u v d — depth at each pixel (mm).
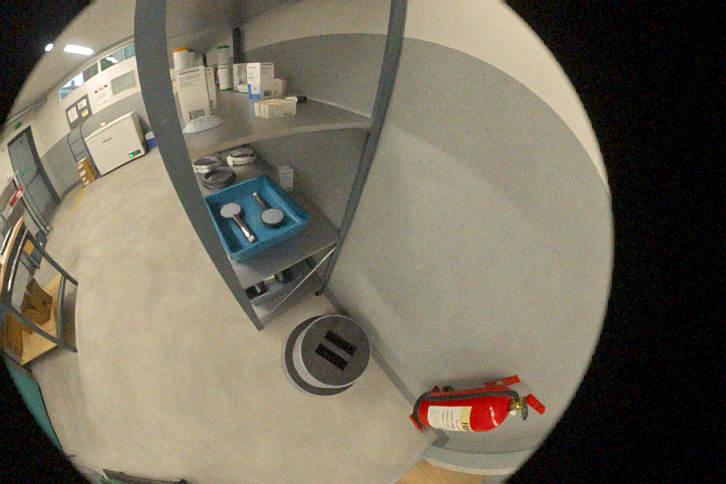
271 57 549
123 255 1186
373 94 341
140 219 1460
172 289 1062
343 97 415
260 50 573
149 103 129
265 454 525
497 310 255
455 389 395
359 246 650
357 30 250
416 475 329
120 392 559
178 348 835
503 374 219
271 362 851
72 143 1405
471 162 235
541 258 144
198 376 757
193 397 677
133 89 1810
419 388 587
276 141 845
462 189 274
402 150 359
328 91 444
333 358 707
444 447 372
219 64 601
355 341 586
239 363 833
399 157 374
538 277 152
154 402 599
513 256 207
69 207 1622
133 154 2302
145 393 617
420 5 97
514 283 210
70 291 861
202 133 252
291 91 574
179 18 246
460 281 342
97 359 631
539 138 86
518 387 151
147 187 1812
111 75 1272
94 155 1760
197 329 923
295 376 659
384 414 661
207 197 695
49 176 1265
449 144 259
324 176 656
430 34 143
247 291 943
